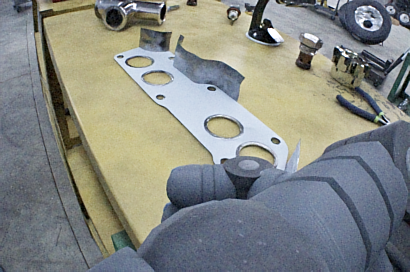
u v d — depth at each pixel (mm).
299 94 372
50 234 1058
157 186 219
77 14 519
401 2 14583
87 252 1044
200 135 269
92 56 369
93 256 1037
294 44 539
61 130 729
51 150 1429
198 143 265
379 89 2926
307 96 372
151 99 307
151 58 378
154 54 391
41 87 1717
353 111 360
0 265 815
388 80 3297
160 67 362
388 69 2843
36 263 934
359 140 60
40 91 1831
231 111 308
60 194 1231
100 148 239
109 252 571
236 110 311
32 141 1449
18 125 1524
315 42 402
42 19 500
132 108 289
